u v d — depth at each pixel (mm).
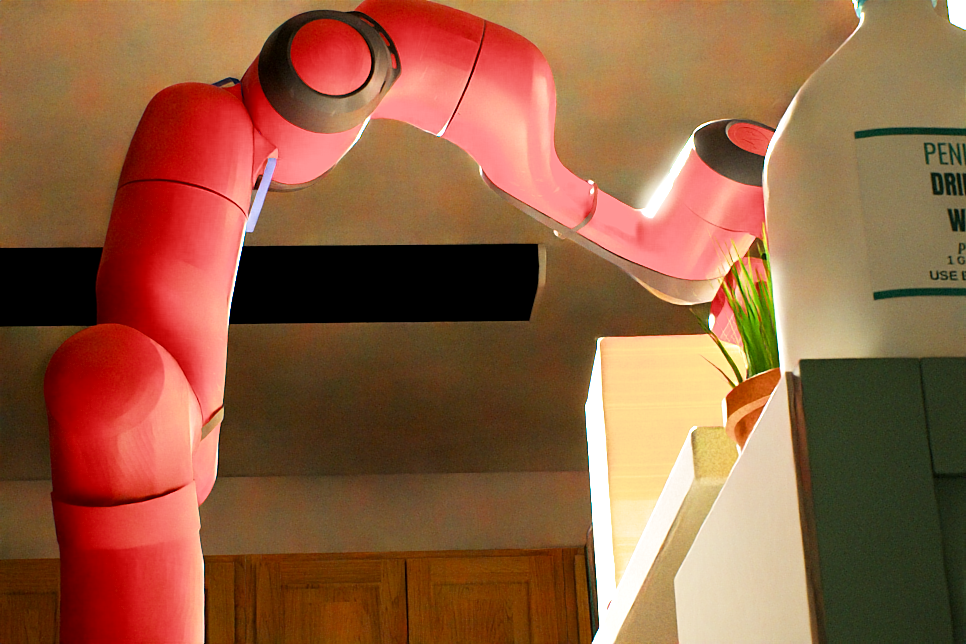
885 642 1002
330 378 5492
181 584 1799
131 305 1901
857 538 1019
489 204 4663
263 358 5357
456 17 2043
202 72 4113
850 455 1033
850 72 1153
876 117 1140
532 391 5634
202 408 1895
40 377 5398
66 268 4739
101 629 1768
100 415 1762
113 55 4043
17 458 5894
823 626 1007
